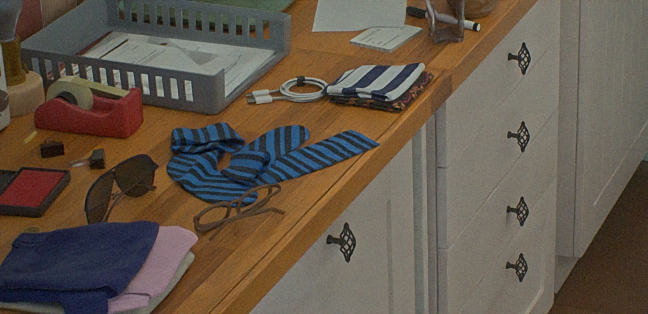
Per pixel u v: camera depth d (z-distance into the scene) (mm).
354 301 2371
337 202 2174
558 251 3654
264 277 2000
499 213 2932
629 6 3721
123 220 2114
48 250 2026
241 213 2066
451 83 2514
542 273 3274
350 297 2354
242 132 2337
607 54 3598
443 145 2619
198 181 2193
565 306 3651
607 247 3880
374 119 2359
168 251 1972
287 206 2132
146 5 2803
